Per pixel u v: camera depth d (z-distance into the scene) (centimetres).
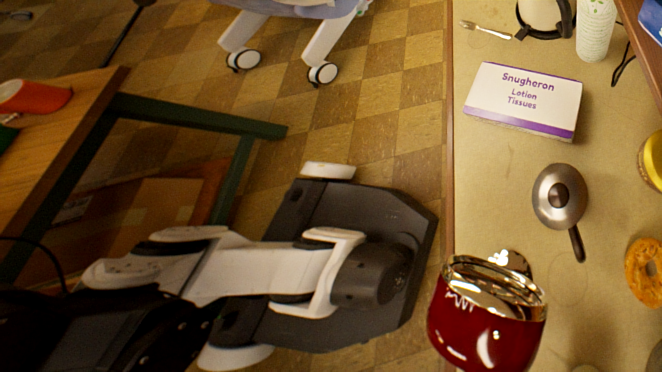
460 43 72.8
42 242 90.9
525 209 52.7
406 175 133.2
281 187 131.9
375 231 108.4
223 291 80.9
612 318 44.5
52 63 172.1
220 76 164.2
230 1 128.7
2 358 38.0
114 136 146.9
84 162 83.7
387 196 114.7
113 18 190.1
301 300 88.2
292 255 90.4
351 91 157.0
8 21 191.1
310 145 141.8
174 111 104.3
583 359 42.2
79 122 79.7
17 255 71.0
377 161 136.9
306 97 155.7
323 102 153.9
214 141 144.1
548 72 67.7
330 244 95.9
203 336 52.6
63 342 44.0
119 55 173.9
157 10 192.9
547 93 57.8
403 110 150.3
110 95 86.2
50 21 190.1
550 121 54.6
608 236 50.1
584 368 40.7
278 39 177.2
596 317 44.6
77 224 93.3
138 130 148.3
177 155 140.9
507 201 53.4
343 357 101.5
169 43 177.8
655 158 48.8
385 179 132.5
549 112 55.6
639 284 44.5
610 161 56.7
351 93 156.3
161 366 47.7
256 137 134.8
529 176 55.7
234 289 82.1
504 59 69.9
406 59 167.0
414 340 103.4
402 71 162.8
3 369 38.2
